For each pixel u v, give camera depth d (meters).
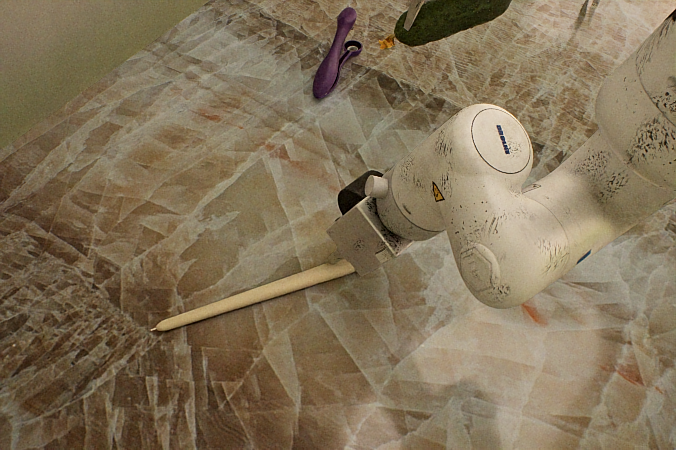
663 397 0.620
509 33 0.999
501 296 0.420
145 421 0.603
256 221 0.758
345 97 0.901
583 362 0.643
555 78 0.929
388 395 0.620
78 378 0.630
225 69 0.940
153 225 0.753
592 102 0.896
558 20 1.022
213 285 0.700
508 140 0.437
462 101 0.896
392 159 0.824
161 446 0.588
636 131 0.308
